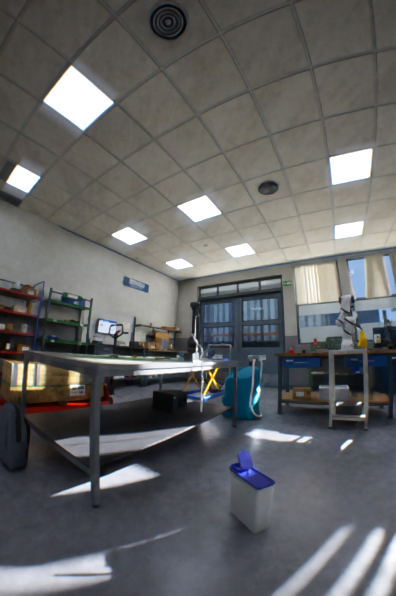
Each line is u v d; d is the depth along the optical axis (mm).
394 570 389
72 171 2716
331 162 2435
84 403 2397
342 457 1423
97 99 1739
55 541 585
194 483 1215
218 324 6567
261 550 649
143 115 1986
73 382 2360
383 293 4351
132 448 1227
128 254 5534
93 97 1710
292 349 5191
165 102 1847
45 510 754
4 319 3057
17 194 3023
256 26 1107
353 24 915
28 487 889
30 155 2311
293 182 2903
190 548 673
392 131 1779
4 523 579
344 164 2423
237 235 4504
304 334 5229
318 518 802
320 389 2723
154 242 4899
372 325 4422
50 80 1441
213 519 871
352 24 918
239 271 6352
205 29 1162
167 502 1000
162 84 1654
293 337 5241
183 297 7313
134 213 3812
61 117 1875
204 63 1456
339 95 1570
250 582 492
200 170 2813
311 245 4703
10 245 3254
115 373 1129
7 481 875
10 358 3116
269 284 5989
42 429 1281
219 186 3115
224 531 782
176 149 2465
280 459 1527
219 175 2893
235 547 677
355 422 2212
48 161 2470
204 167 2756
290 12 956
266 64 1419
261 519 779
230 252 5289
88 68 1410
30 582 363
